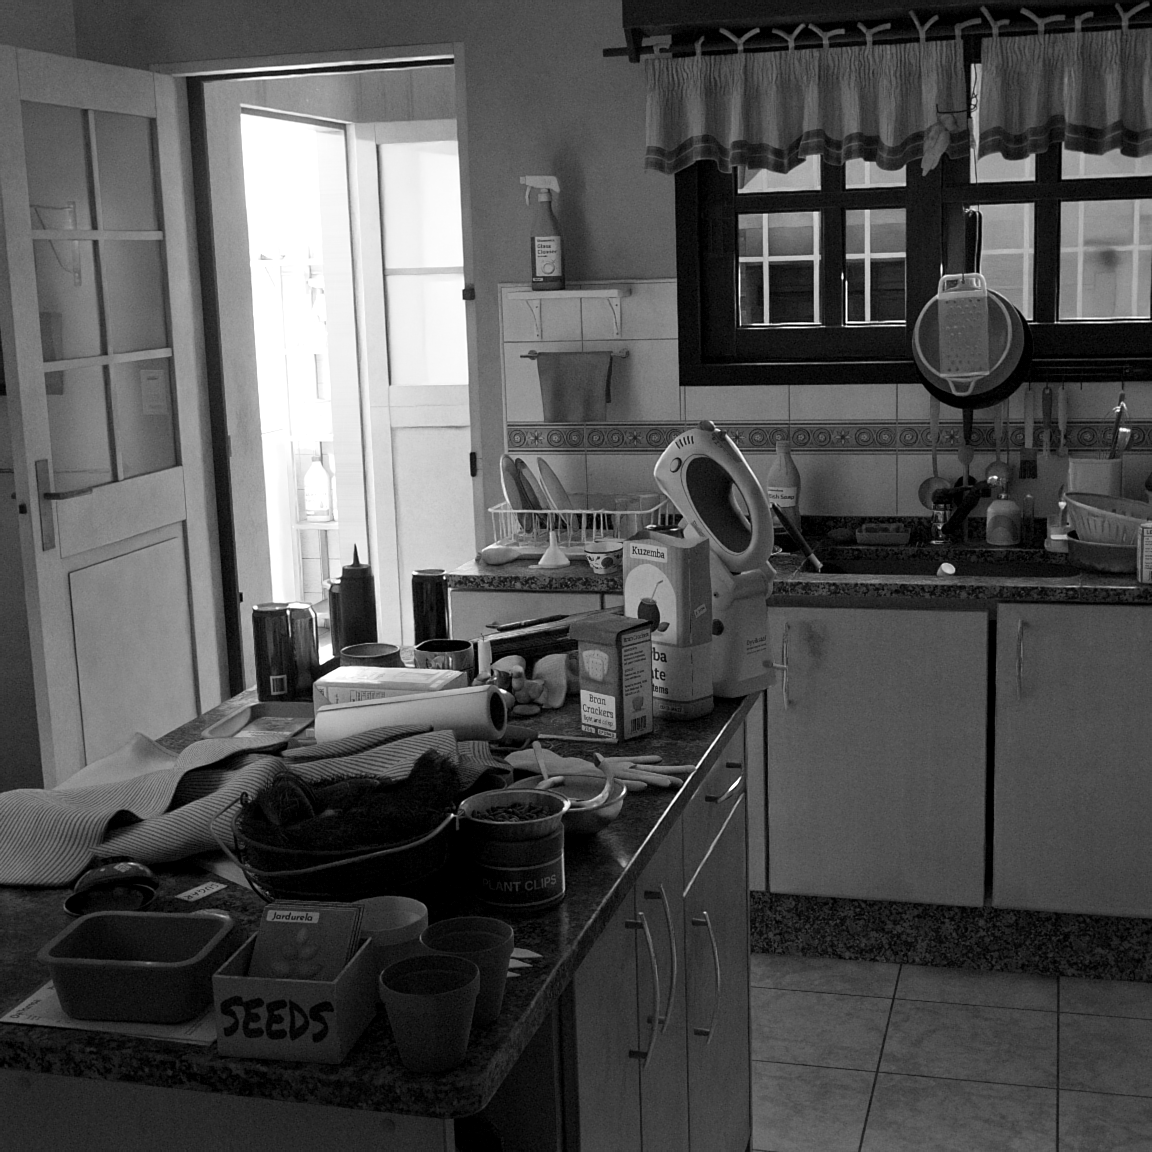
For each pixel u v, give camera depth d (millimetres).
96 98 3927
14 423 3680
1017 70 3625
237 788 1795
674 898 2188
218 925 1506
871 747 3543
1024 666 3426
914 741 3516
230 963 1397
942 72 3647
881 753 3540
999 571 3798
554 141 4042
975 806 3507
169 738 2326
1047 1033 3335
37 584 3742
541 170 4064
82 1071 1408
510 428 4199
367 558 6334
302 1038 1360
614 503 4164
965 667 3458
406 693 2050
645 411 4099
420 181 6676
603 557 3625
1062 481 3868
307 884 1574
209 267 4559
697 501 2418
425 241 6742
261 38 4190
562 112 4024
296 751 1914
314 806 1673
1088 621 3375
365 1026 1419
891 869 3581
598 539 3768
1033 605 3398
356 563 2618
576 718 2360
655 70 3811
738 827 2627
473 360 4204
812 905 3713
